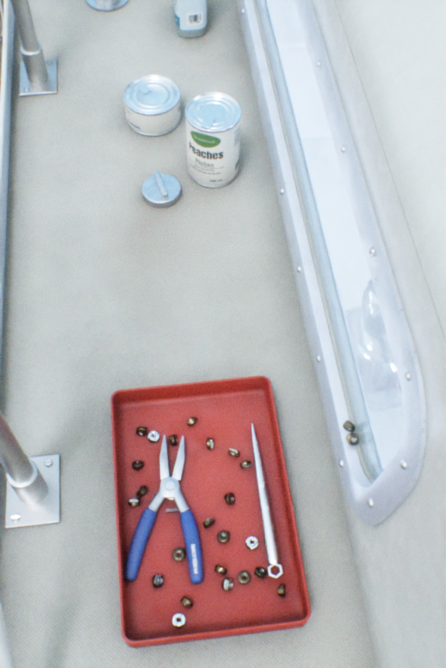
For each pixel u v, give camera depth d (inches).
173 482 32.24
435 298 22.50
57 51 48.19
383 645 28.13
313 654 29.20
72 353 36.32
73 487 32.74
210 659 29.09
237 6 50.46
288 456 33.55
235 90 46.31
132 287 38.41
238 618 29.78
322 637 29.53
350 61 28.93
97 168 42.79
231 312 37.62
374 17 27.66
